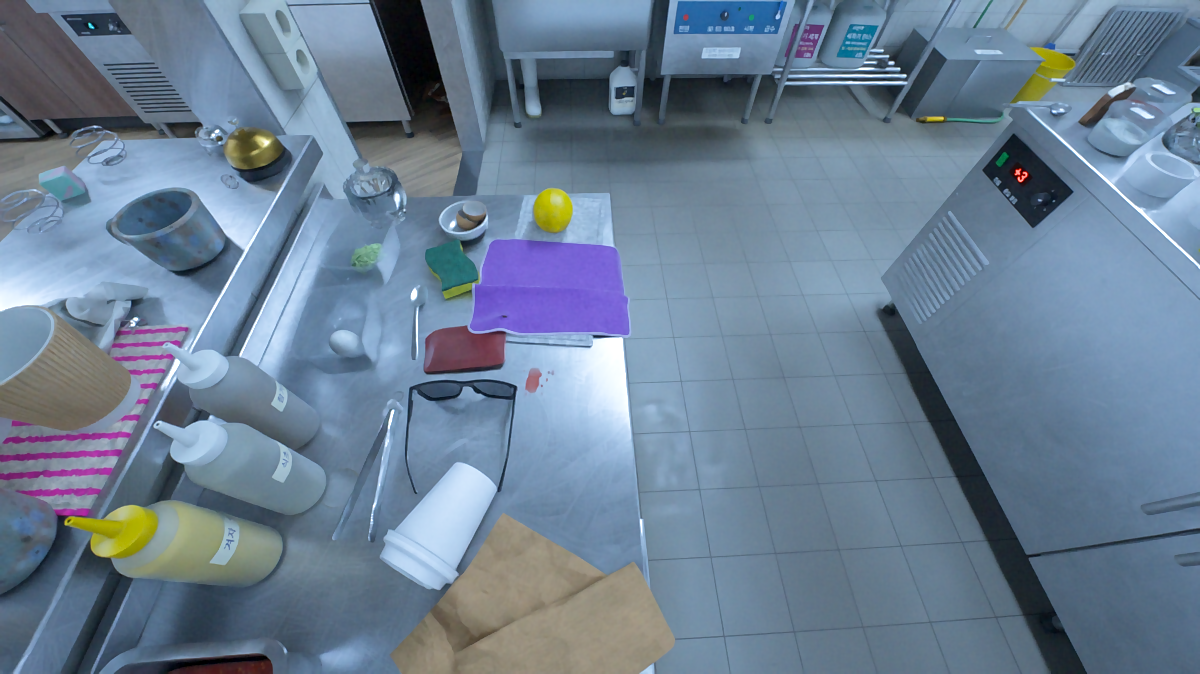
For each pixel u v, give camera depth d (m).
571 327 0.703
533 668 0.441
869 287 1.880
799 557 1.283
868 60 2.781
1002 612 1.206
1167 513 0.861
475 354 0.666
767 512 1.354
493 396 0.634
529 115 2.587
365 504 0.551
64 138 2.460
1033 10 2.624
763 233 2.061
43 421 0.397
